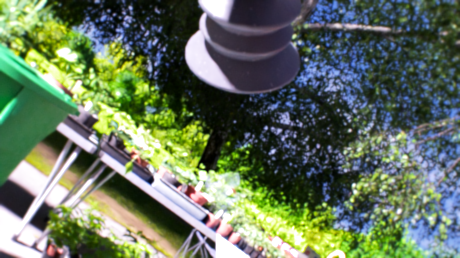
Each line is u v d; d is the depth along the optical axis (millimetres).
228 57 83
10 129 1517
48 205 3435
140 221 5434
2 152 1563
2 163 1596
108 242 2690
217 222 2817
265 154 6305
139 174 2632
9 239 2401
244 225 3189
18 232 2417
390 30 8286
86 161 6771
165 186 2679
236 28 76
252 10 76
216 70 84
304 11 8919
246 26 75
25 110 1522
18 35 2832
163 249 4895
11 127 1516
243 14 76
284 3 79
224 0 78
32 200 3275
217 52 84
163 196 2659
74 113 1777
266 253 2921
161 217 6918
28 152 1717
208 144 9098
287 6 79
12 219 2683
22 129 1554
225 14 76
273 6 77
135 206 6168
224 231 2819
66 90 2656
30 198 3284
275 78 85
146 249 2789
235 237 2841
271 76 84
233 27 76
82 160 6590
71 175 5057
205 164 8964
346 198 6050
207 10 78
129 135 2742
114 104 2537
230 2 77
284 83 86
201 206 2960
